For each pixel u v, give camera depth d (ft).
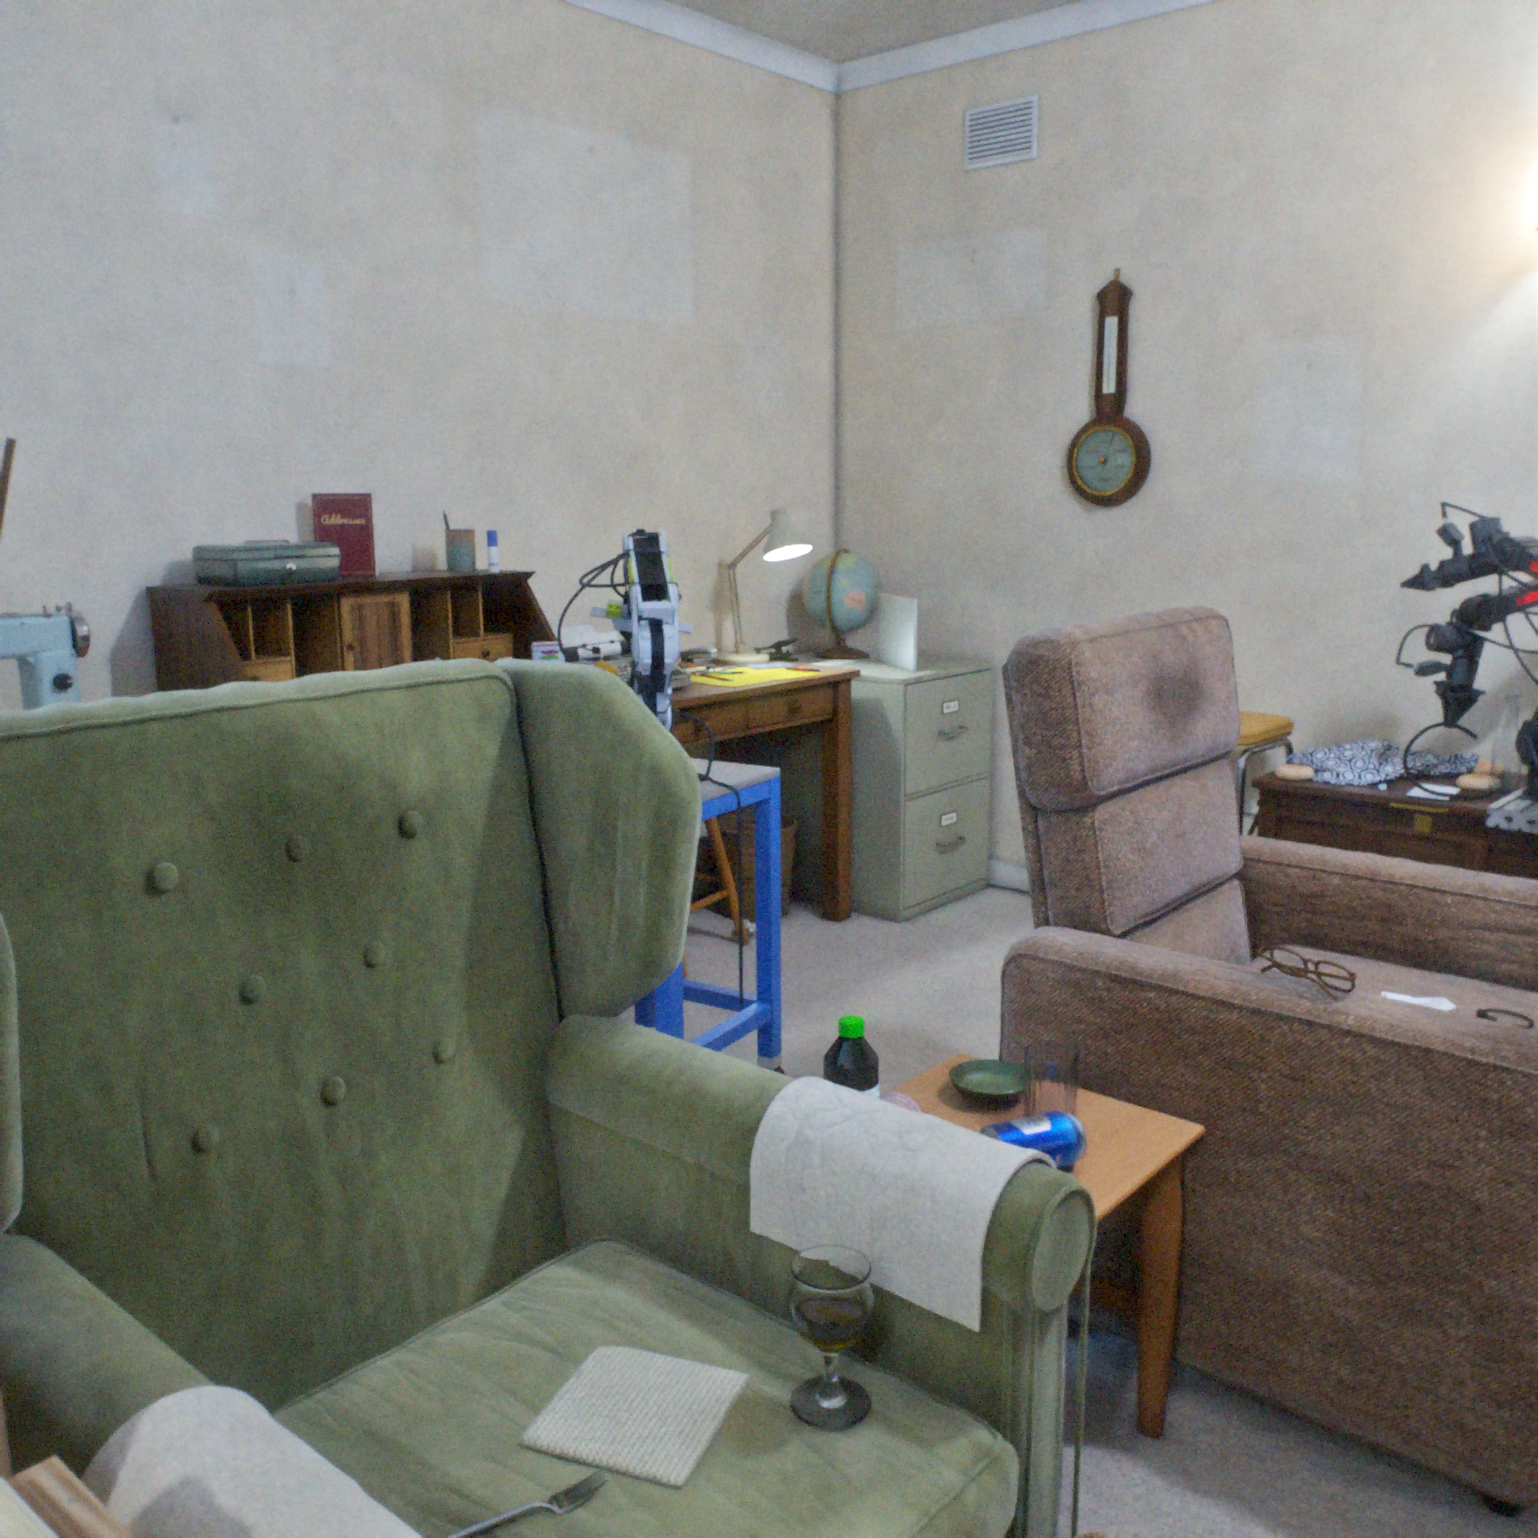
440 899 4.733
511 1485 3.589
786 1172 4.317
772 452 14.033
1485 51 10.310
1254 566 12.025
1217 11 11.530
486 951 4.876
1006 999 6.476
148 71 8.988
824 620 13.998
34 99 8.499
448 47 10.646
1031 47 12.654
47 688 8.077
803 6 12.168
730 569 13.374
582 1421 3.807
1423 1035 5.306
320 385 10.172
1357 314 11.169
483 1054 4.866
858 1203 4.132
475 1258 4.801
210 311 9.486
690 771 4.814
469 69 10.811
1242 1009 5.725
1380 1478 5.690
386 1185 4.552
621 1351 4.123
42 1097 3.785
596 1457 3.676
